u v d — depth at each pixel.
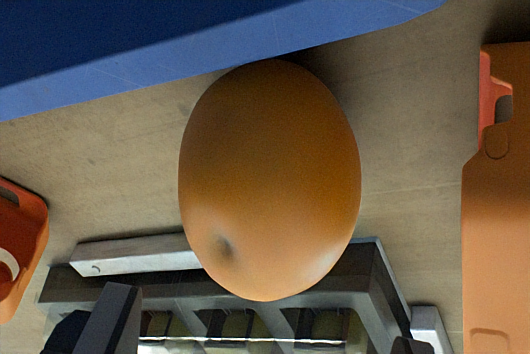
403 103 0.204
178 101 0.237
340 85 0.206
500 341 0.176
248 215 0.166
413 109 0.204
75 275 0.370
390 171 0.230
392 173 0.230
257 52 0.162
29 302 0.448
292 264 0.173
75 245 0.357
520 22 0.170
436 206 0.236
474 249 0.152
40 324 0.476
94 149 0.279
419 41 0.184
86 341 0.091
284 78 0.177
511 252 0.148
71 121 0.269
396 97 0.203
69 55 0.193
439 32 0.180
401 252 0.265
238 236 0.170
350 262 0.265
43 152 0.294
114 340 0.092
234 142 0.167
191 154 0.178
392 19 0.142
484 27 0.174
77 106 0.259
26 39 0.208
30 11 0.210
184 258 0.303
